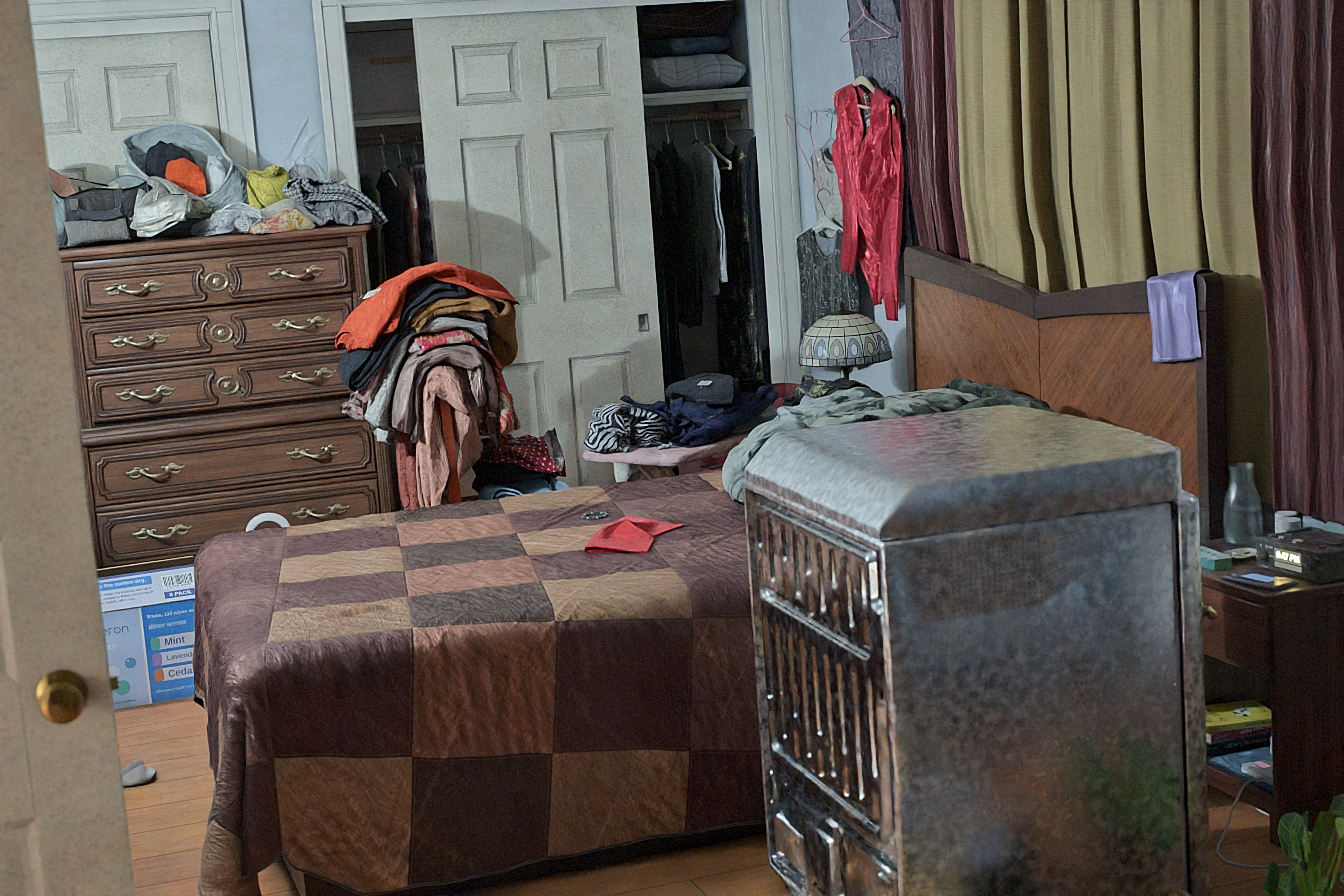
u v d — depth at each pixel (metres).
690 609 4.584
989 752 3.692
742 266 7.969
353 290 6.605
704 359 8.382
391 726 4.369
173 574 6.239
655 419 6.314
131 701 6.177
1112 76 5.217
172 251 6.399
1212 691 4.881
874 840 3.804
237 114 6.908
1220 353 4.838
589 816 4.538
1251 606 4.378
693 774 4.593
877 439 4.095
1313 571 4.374
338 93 7.007
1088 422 4.115
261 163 6.967
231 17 6.862
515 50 7.225
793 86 7.526
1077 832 3.767
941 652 3.638
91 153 6.805
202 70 6.885
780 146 7.547
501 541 5.259
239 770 4.281
